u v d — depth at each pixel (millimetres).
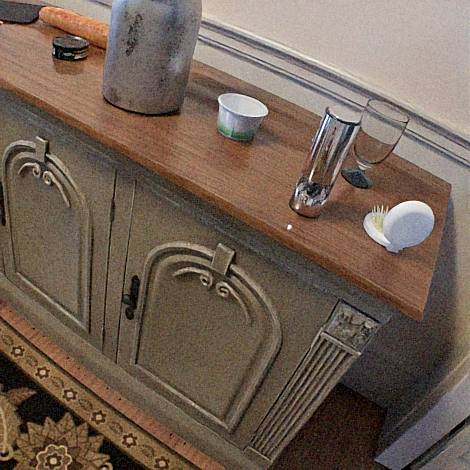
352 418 1312
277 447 957
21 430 1007
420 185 881
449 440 1057
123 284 940
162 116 806
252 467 1041
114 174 788
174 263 818
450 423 1008
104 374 1166
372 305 647
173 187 725
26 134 865
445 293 1096
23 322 1259
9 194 1007
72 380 1160
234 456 1054
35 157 879
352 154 899
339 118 573
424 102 906
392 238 634
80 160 817
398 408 1266
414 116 913
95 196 844
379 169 881
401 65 892
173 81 769
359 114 993
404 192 834
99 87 839
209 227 736
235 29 1004
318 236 644
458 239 1013
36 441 999
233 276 762
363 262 626
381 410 1360
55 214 942
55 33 1030
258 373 848
